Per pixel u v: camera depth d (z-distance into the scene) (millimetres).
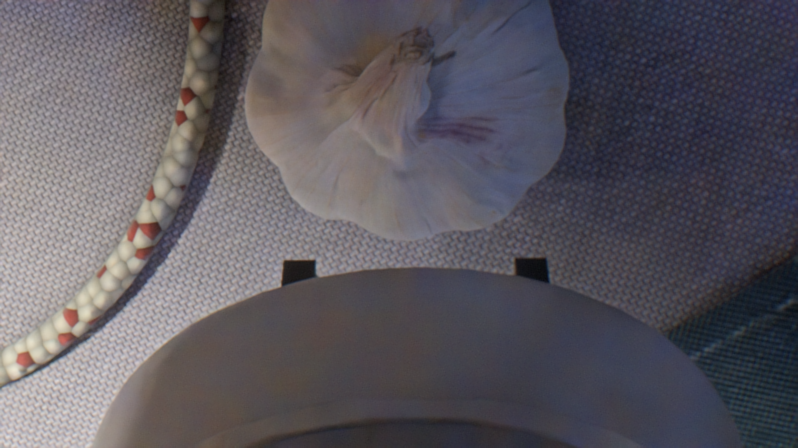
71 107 377
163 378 229
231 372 221
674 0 344
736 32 342
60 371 388
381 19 320
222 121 370
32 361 385
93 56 374
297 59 326
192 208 375
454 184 323
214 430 212
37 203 382
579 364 215
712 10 343
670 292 355
